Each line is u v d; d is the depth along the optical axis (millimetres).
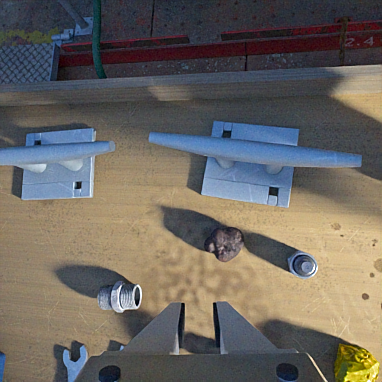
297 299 420
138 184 491
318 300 414
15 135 553
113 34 1504
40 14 1611
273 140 450
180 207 472
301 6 1337
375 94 442
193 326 440
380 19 1213
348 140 440
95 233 492
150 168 492
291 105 464
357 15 1283
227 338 135
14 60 1589
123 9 1515
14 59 1590
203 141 401
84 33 1527
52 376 469
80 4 1571
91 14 1548
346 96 450
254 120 471
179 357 100
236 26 1382
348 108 447
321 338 406
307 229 431
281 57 1422
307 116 456
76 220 503
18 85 507
